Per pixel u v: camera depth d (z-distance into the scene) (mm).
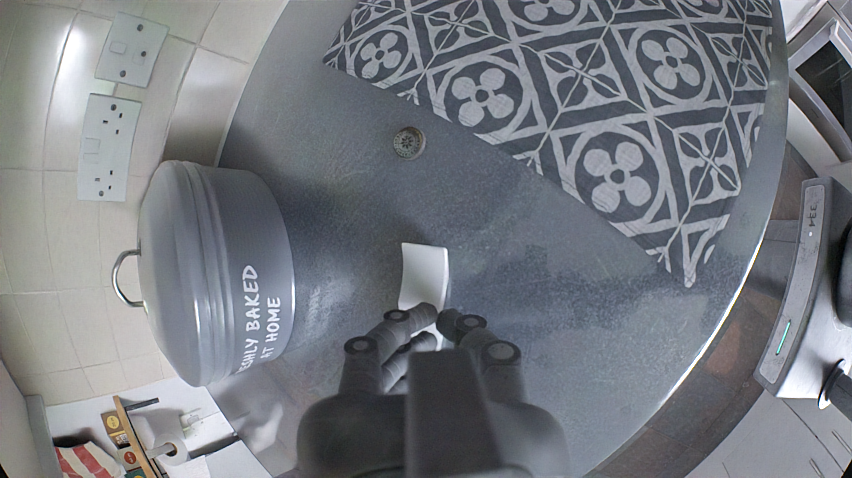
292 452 312
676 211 133
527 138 178
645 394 136
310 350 271
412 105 216
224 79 312
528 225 179
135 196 264
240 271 219
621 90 147
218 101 323
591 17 150
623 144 149
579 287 164
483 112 191
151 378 363
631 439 774
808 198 123
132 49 164
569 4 157
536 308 176
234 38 287
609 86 151
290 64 291
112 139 195
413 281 209
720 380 606
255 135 318
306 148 270
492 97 187
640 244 145
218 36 265
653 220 141
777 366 124
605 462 811
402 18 220
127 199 253
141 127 234
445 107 203
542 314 174
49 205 128
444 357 53
